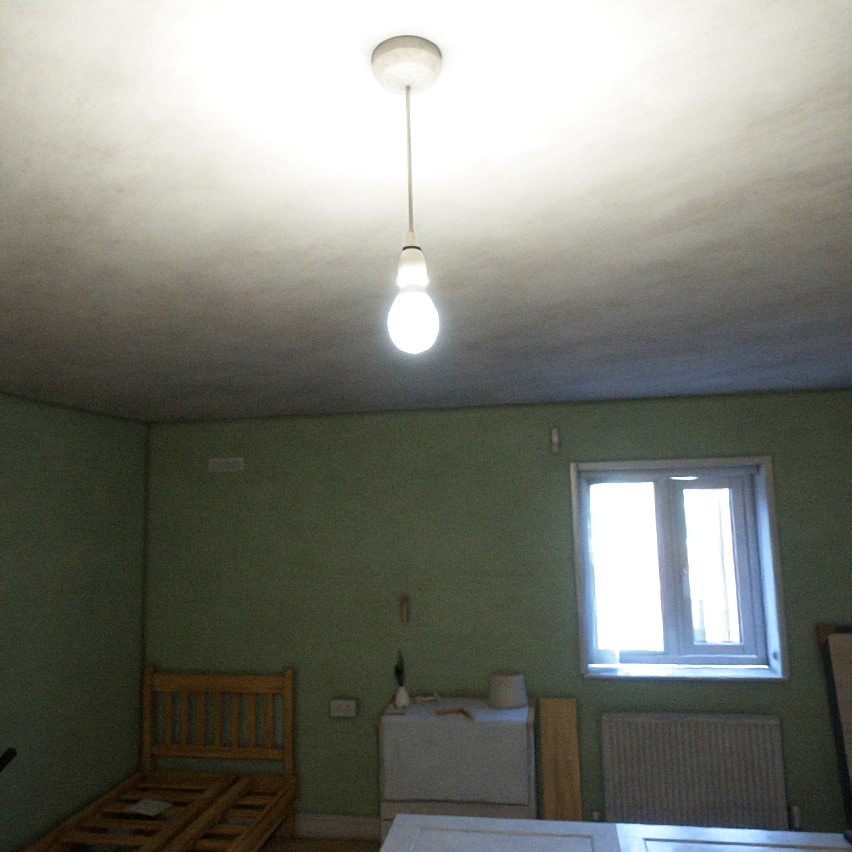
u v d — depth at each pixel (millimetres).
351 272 1714
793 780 3621
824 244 1609
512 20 834
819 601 3697
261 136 1079
